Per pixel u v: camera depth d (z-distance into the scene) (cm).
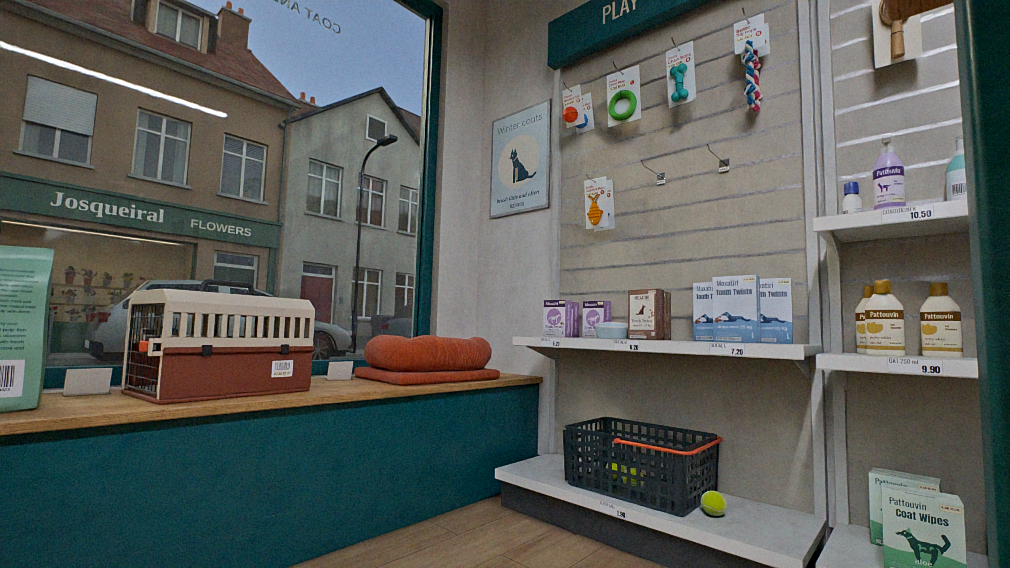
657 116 173.7
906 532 97.4
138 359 124.7
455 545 137.1
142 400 111.8
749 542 112.1
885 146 113.4
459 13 234.2
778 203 143.8
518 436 191.3
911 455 118.2
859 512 124.3
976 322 15.6
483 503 171.4
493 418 180.9
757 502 139.8
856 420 126.4
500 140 230.6
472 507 167.2
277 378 128.6
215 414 109.2
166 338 107.5
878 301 109.3
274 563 119.4
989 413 13.4
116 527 96.7
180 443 105.6
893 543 98.5
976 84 13.9
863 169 129.9
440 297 217.7
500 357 220.8
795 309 138.4
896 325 106.9
